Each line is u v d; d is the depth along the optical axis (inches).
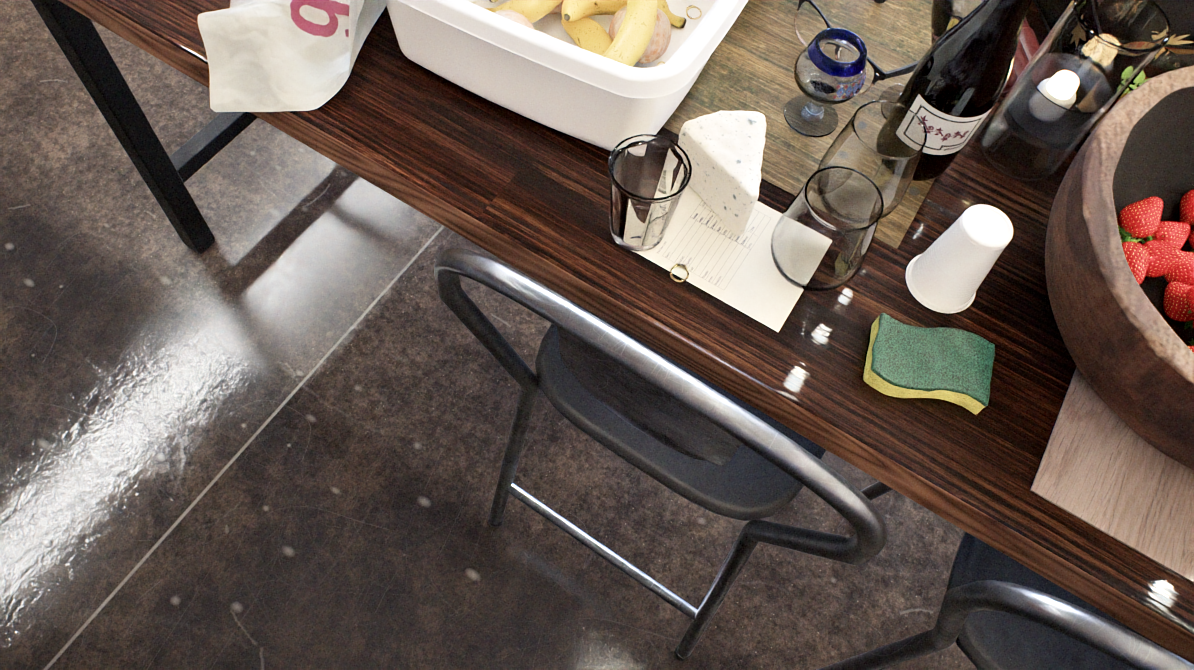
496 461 65.16
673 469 39.57
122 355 67.29
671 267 31.99
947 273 30.42
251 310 69.99
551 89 32.01
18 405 64.72
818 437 30.53
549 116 33.54
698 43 29.70
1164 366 24.29
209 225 73.70
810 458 26.26
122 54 82.52
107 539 60.39
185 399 65.88
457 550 61.72
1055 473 28.88
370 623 58.89
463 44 32.34
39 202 73.68
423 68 36.03
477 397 67.61
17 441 63.36
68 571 59.16
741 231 32.48
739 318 31.13
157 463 63.30
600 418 40.56
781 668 59.27
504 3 35.95
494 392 67.91
